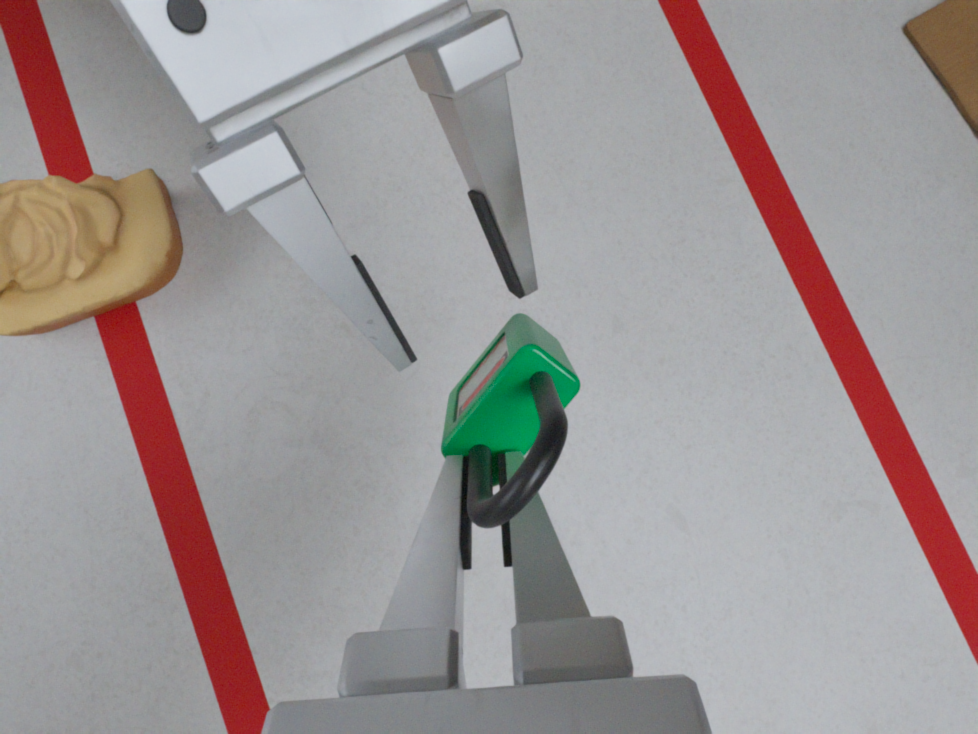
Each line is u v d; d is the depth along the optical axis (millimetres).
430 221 379
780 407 375
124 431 354
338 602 348
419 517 356
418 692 94
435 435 363
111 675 338
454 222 379
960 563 368
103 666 338
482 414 164
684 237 385
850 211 393
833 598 362
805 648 357
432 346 369
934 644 361
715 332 379
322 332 367
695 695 91
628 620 355
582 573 357
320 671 343
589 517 361
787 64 404
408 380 366
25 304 330
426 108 388
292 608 347
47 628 339
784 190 392
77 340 359
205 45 109
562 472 363
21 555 343
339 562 351
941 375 382
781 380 377
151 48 106
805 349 380
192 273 368
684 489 366
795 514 367
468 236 379
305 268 144
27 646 337
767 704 352
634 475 365
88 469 351
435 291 373
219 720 337
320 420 360
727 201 390
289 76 116
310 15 113
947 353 384
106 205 328
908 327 385
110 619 341
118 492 350
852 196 394
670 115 395
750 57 403
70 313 333
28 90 377
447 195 381
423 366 367
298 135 382
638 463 366
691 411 372
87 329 360
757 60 403
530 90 393
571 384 163
